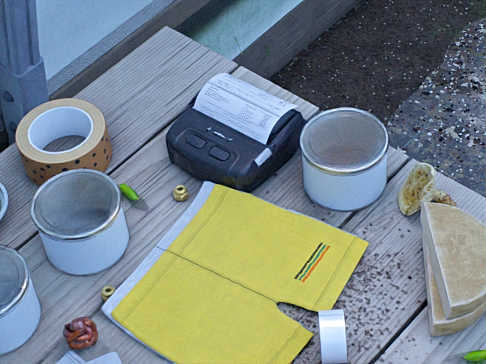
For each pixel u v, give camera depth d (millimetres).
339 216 1312
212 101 1366
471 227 1215
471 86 2487
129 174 1384
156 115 1449
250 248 1282
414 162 1358
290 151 1362
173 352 1197
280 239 1287
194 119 1366
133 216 1338
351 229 1298
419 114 2443
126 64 1519
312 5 2527
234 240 1292
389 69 2537
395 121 2435
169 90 1478
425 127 2416
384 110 2457
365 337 1198
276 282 1247
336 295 1231
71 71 1951
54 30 1837
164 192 1359
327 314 1155
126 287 1256
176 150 1351
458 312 1162
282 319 1213
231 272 1261
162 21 2084
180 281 1259
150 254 1291
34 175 1371
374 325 1207
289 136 1340
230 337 1203
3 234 1336
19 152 1369
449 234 1208
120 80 1499
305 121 1378
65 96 1974
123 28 2001
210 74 1492
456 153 2359
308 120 1426
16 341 1217
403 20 2641
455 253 1192
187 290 1250
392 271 1253
